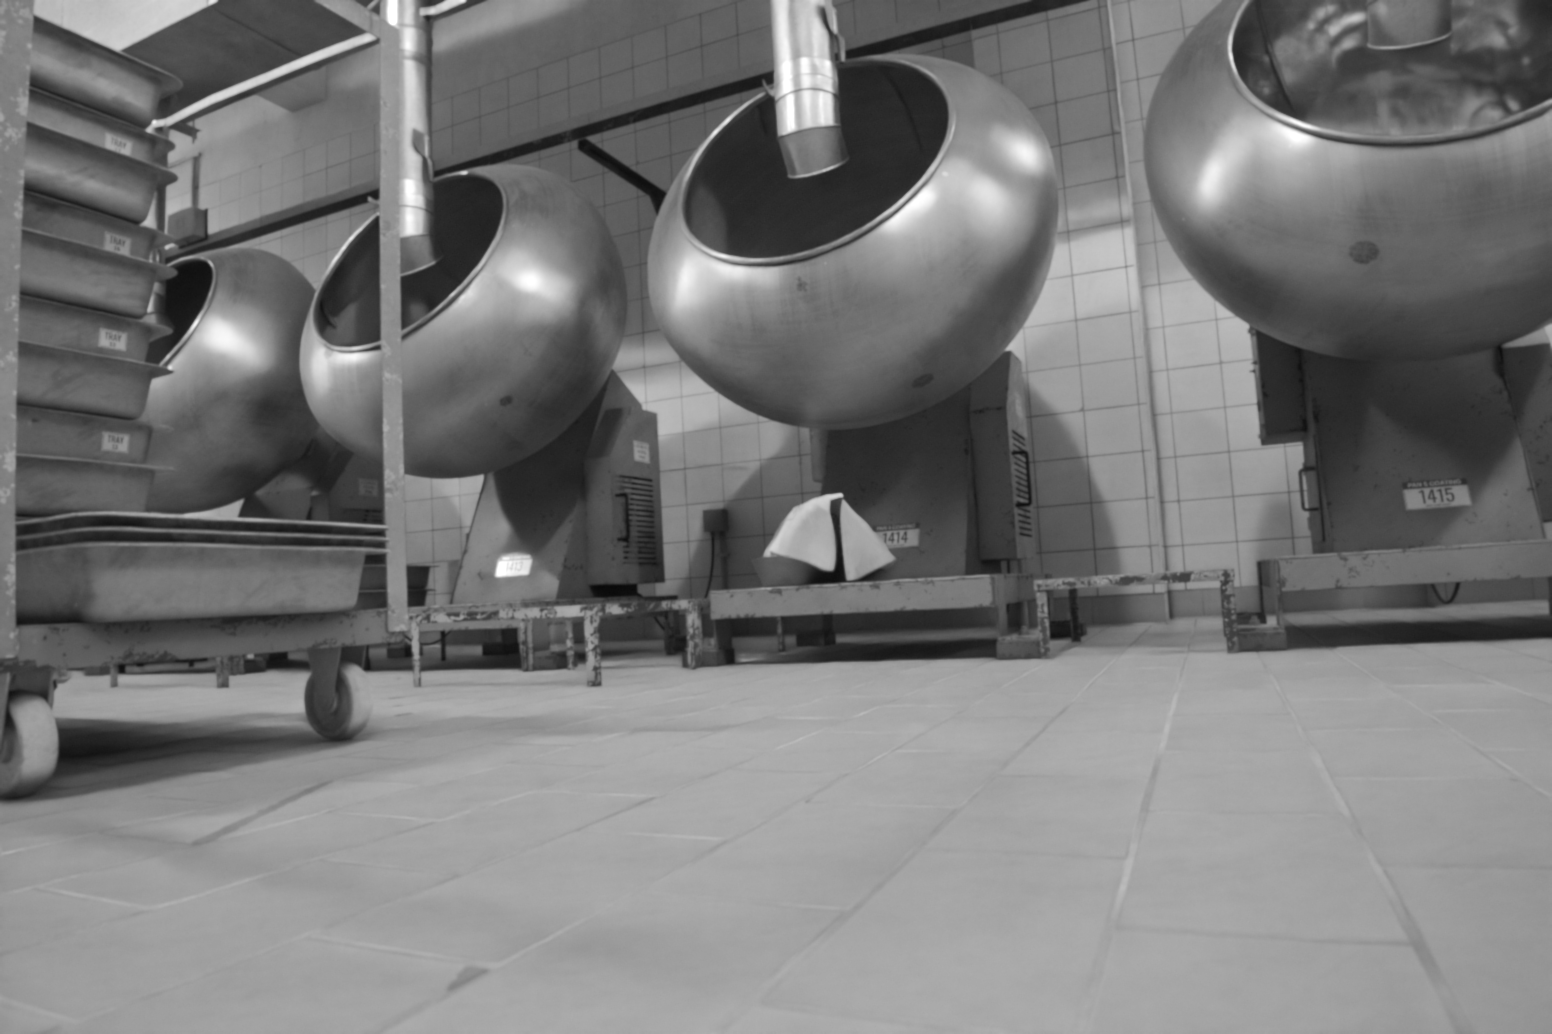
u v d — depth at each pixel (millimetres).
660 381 4801
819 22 2558
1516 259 1845
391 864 743
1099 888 596
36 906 649
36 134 1558
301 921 608
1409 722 1105
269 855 784
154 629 1189
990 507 2988
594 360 3177
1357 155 1928
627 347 4888
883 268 2345
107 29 3544
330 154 5822
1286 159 2017
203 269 4226
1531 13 2367
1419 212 1875
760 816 852
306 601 1345
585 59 5076
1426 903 520
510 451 3185
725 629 2788
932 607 2461
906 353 2411
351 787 1088
